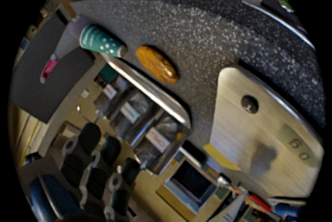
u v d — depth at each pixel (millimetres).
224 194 4244
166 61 199
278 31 72
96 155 153
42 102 1115
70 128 3178
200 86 198
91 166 143
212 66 143
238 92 112
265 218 3427
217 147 296
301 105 76
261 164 175
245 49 92
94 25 281
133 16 168
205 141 424
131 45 262
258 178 229
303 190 107
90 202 114
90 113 3691
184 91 256
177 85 258
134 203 4575
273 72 84
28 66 789
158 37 173
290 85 77
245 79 94
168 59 204
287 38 68
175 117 417
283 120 85
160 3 116
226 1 94
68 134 3126
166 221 4342
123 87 569
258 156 166
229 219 344
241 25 80
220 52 118
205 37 116
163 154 437
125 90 576
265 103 92
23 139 1428
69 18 902
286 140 94
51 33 817
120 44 269
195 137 489
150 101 510
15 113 1946
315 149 64
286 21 74
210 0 98
